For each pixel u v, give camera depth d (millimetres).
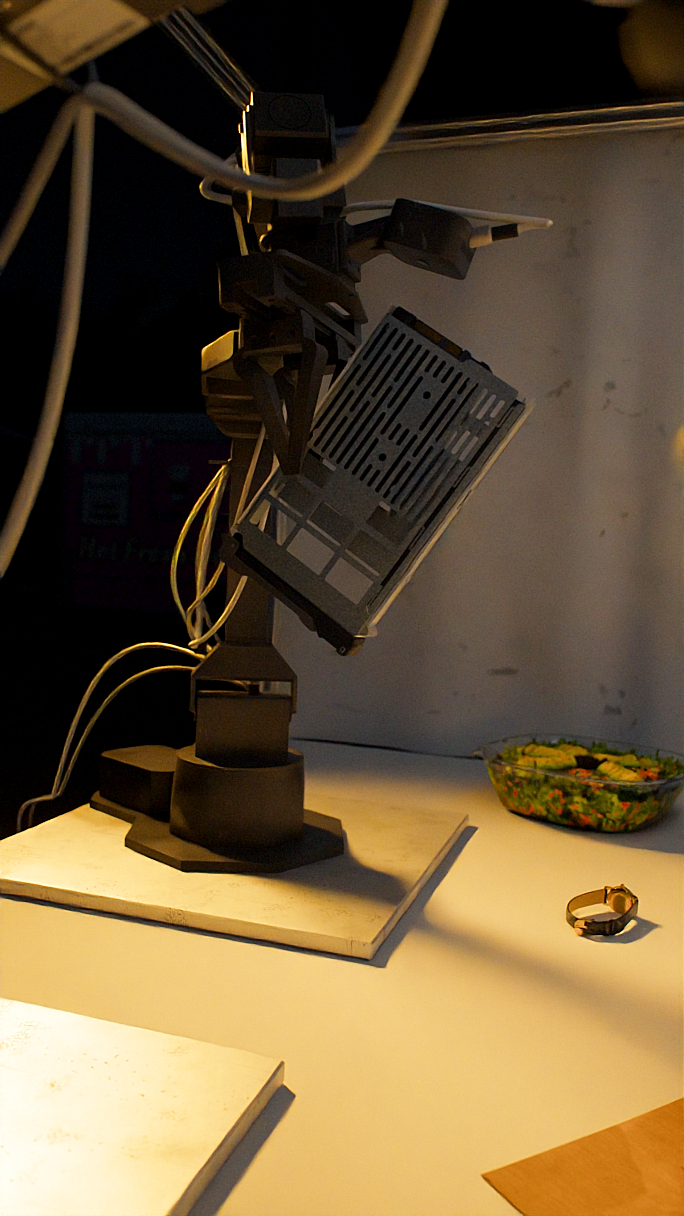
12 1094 493
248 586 929
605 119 1295
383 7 3174
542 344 1387
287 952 713
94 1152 450
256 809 879
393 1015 624
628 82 4210
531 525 1402
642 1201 449
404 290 1446
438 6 238
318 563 1494
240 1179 456
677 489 1321
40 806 3602
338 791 1192
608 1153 486
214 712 916
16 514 298
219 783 878
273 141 588
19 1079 507
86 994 633
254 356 582
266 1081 516
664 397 1328
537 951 736
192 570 9630
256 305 563
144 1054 537
